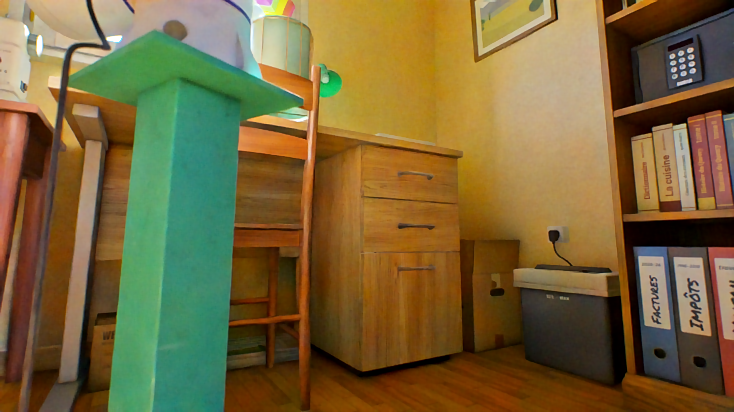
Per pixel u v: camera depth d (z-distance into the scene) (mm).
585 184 1462
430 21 2313
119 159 1232
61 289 1256
